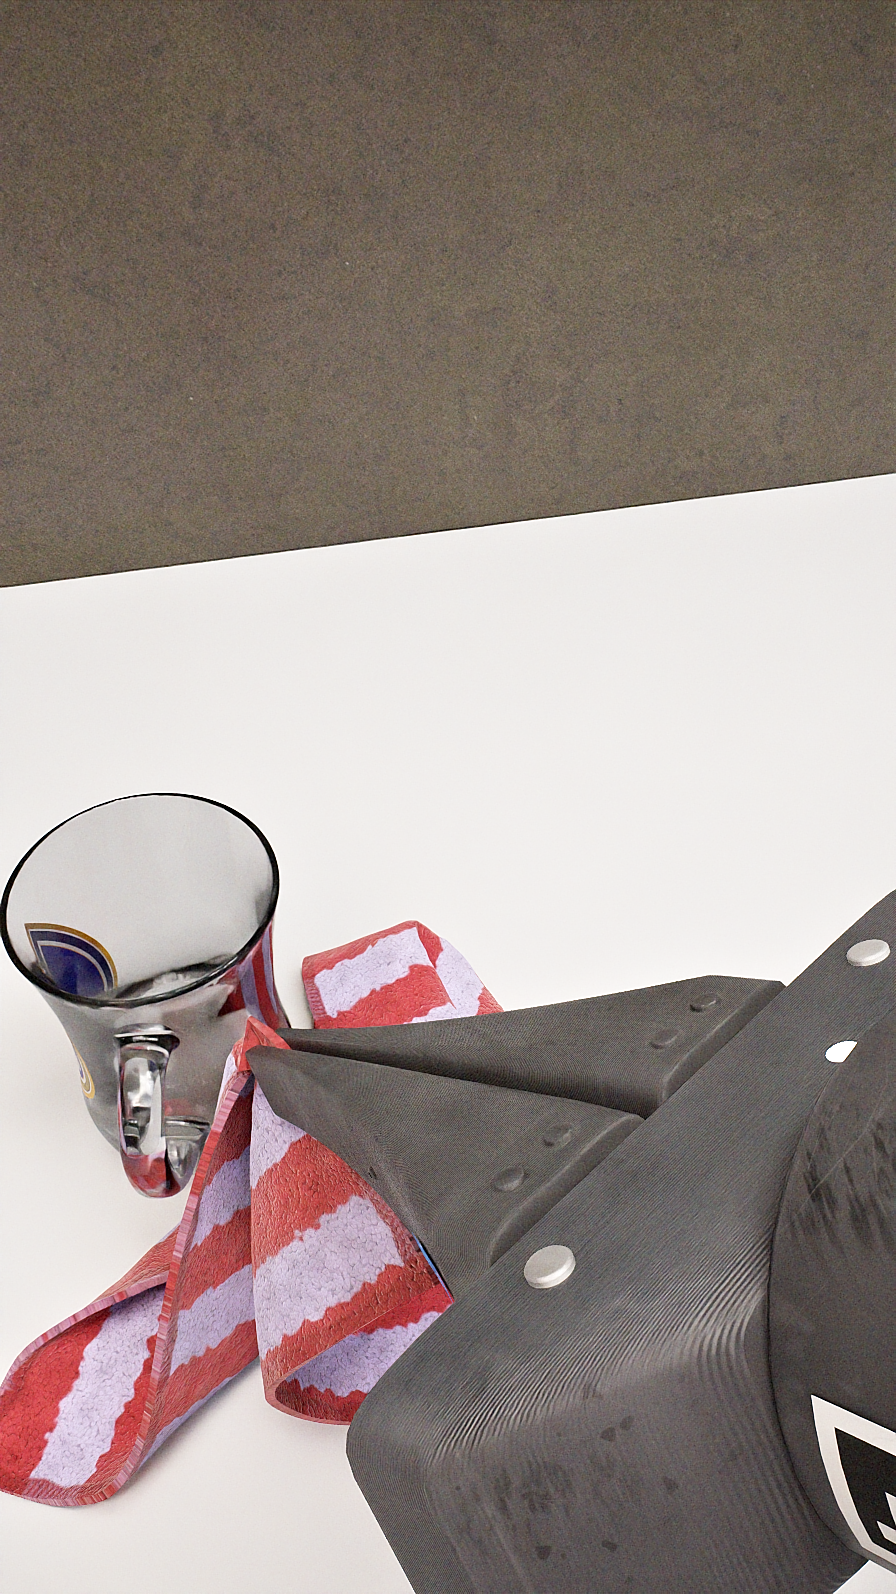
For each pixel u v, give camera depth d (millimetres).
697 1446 111
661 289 538
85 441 527
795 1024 152
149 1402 274
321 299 507
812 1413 108
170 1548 288
